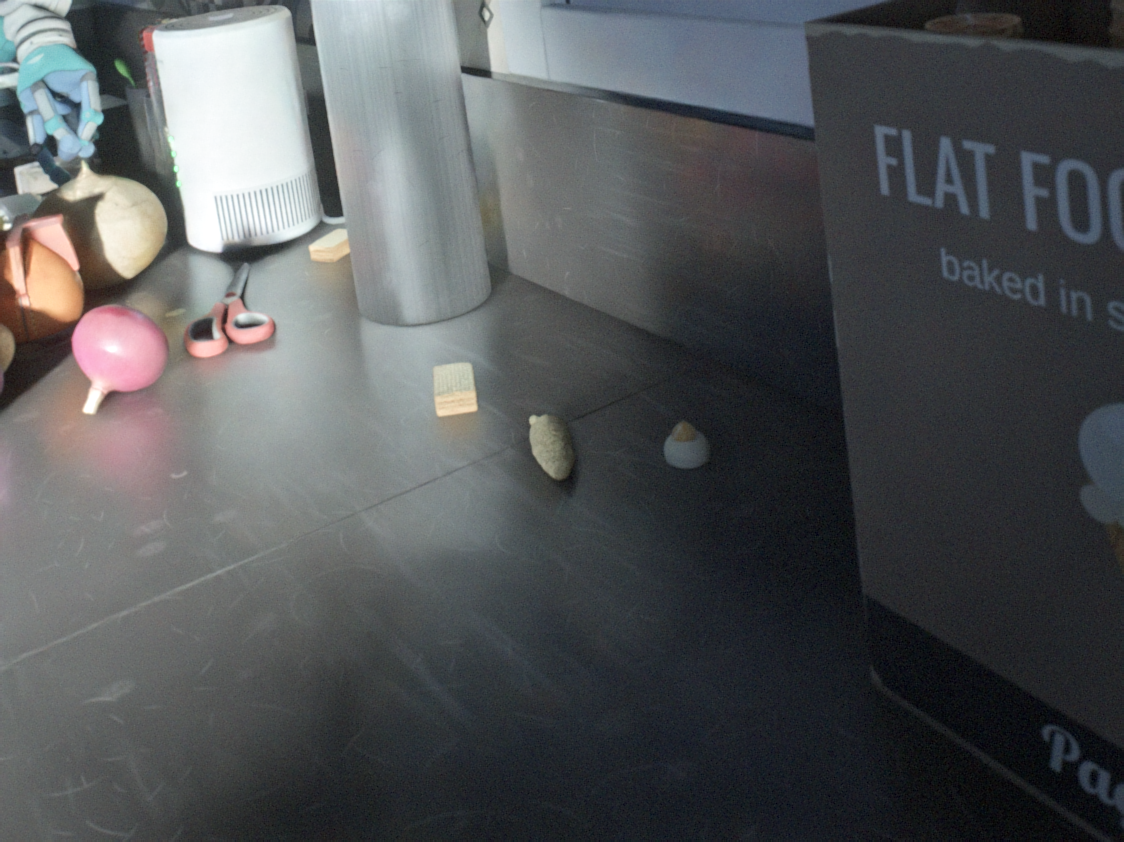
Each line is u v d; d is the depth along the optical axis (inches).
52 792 22.44
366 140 40.57
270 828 20.90
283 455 33.72
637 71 35.77
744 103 32.17
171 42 50.33
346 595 27.06
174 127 51.40
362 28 39.94
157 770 22.62
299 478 32.36
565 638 24.64
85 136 51.04
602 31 36.86
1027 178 17.36
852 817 19.47
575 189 40.16
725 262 34.43
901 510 20.72
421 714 23.09
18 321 42.76
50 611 28.03
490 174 44.70
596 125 38.49
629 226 38.00
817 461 29.70
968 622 19.88
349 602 26.80
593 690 23.08
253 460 33.67
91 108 51.18
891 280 19.95
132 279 50.03
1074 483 17.63
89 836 21.29
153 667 25.55
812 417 31.77
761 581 25.54
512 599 26.11
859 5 29.10
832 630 23.78
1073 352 17.24
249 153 50.51
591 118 38.65
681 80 34.16
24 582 29.34
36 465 35.17
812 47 20.52
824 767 20.53
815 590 25.02
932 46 18.37
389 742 22.49
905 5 21.50
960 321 18.88
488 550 27.98
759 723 21.69
